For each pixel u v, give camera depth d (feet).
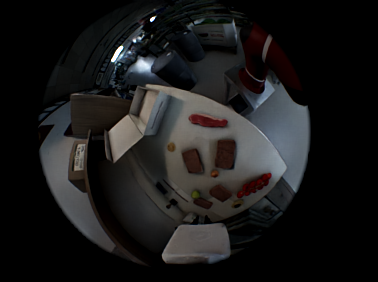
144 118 1.522
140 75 8.544
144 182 1.378
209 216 0.571
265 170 0.234
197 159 0.790
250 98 0.681
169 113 1.090
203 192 0.747
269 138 1.169
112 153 0.932
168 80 2.875
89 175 0.359
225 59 2.069
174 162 1.054
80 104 0.657
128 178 1.295
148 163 1.507
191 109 0.874
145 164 1.600
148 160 1.495
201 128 0.807
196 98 0.823
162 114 1.132
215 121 0.677
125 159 1.740
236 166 0.533
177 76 2.589
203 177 0.774
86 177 0.268
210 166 0.731
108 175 0.999
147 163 1.535
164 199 1.159
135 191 1.094
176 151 1.028
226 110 0.618
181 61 2.029
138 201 0.902
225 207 0.464
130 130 1.191
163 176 1.223
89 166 0.475
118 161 1.530
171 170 1.096
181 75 2.590
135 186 1.211
